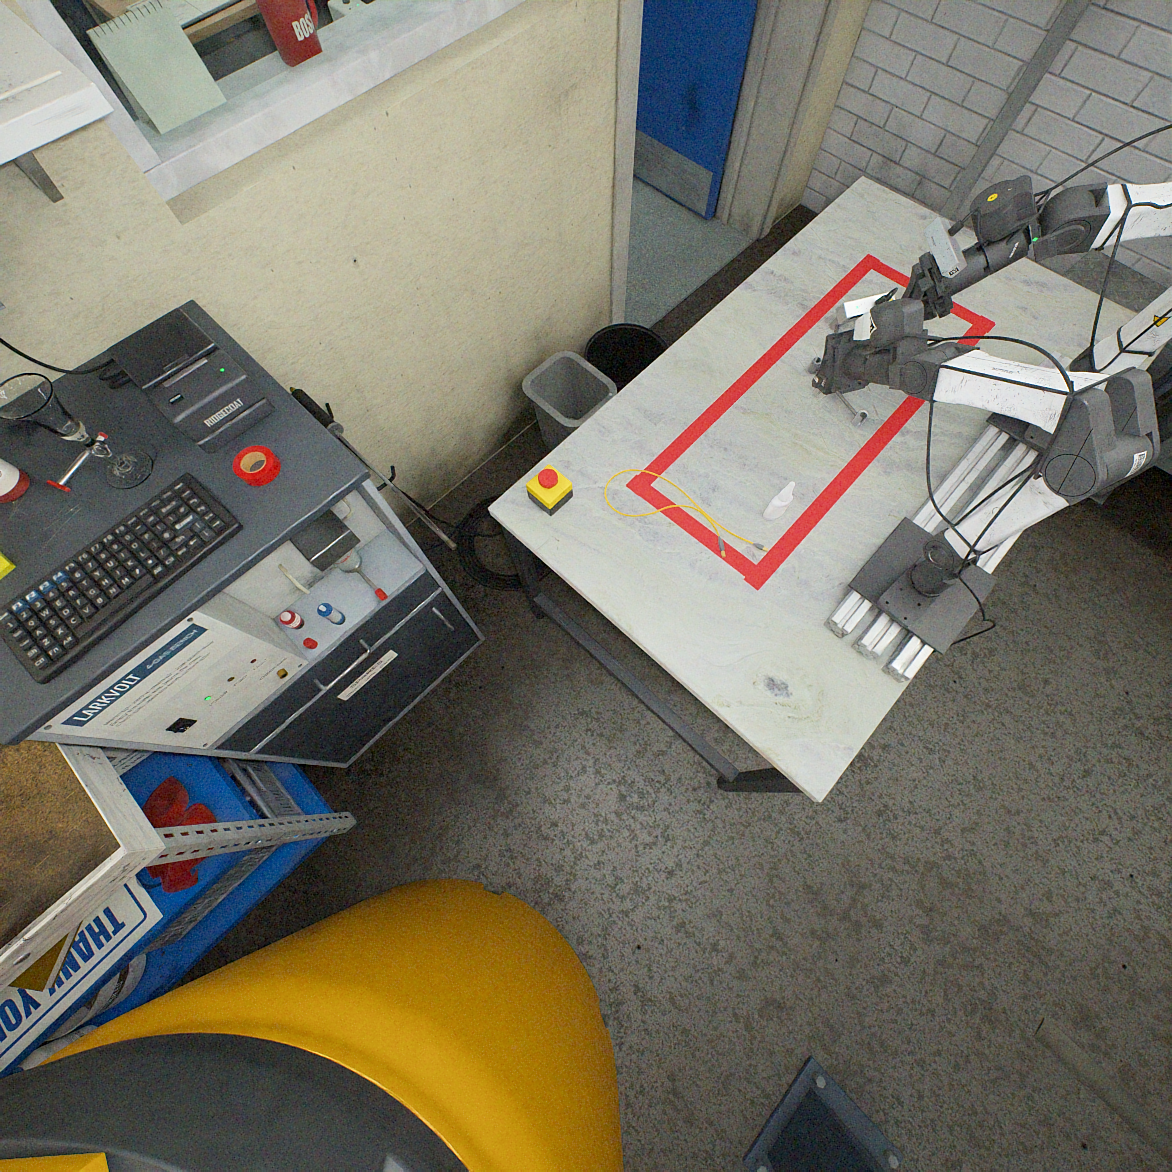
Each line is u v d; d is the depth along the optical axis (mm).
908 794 1593
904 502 1120
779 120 2026
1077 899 1494
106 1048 567
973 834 1553
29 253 804
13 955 778
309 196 1015
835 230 1411
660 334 2245
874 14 1905
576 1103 827
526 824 1578
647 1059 1379
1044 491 699
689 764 1631
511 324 1635
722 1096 1351
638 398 1227
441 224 1248
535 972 1089
